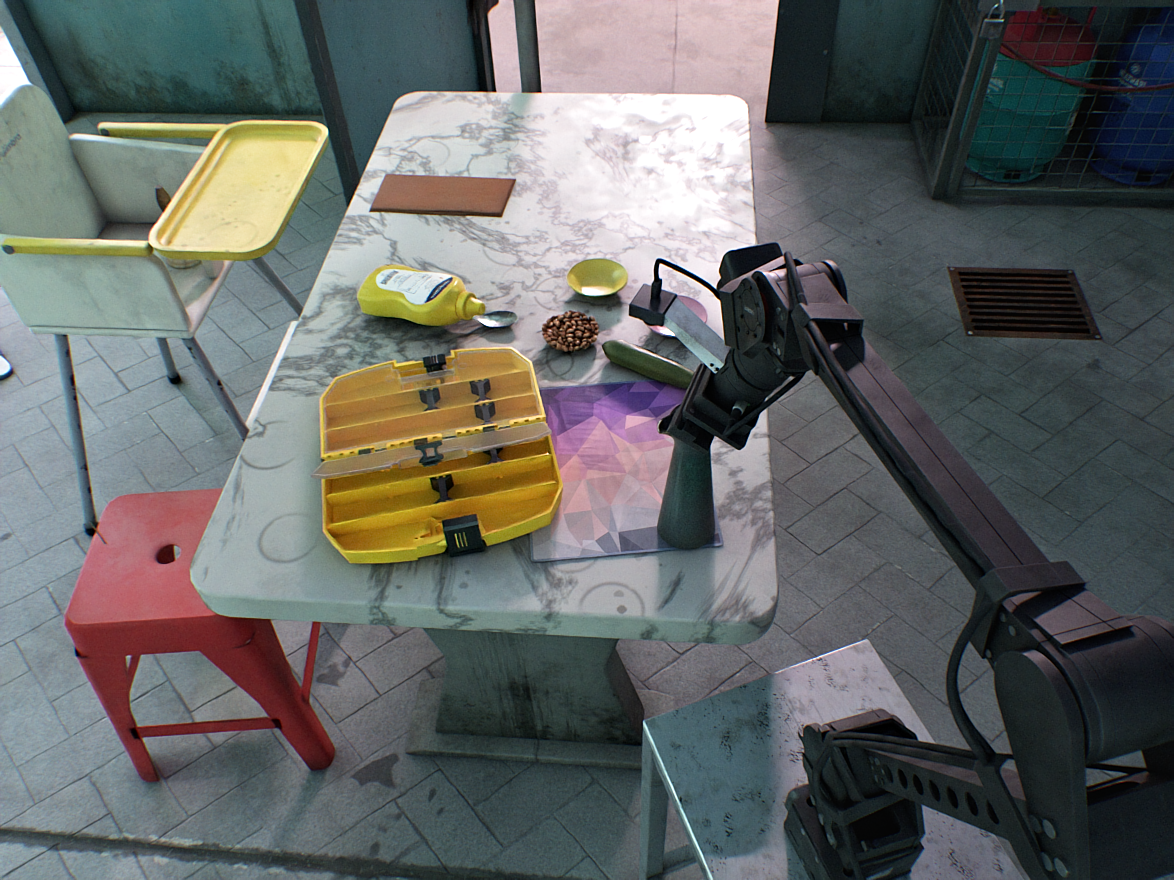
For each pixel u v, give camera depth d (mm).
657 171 1651
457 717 1684
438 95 1860
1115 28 2903
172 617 1413
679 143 1712
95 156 1836
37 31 3197
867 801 794
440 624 1087
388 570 1096
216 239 1577
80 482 2002
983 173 2950
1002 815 526
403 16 2507
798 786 928
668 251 1494
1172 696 467
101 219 1930
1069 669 471
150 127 1810
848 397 630
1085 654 476
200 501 1567
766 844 954
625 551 1101
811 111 3180
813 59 3046
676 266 857
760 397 886
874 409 652
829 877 871
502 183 1634
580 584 1075
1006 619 514
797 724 1040
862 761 806
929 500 553
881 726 827
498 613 1058
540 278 1457
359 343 1367
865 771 805
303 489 1183
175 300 1664
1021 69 2653
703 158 1675
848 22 2955
